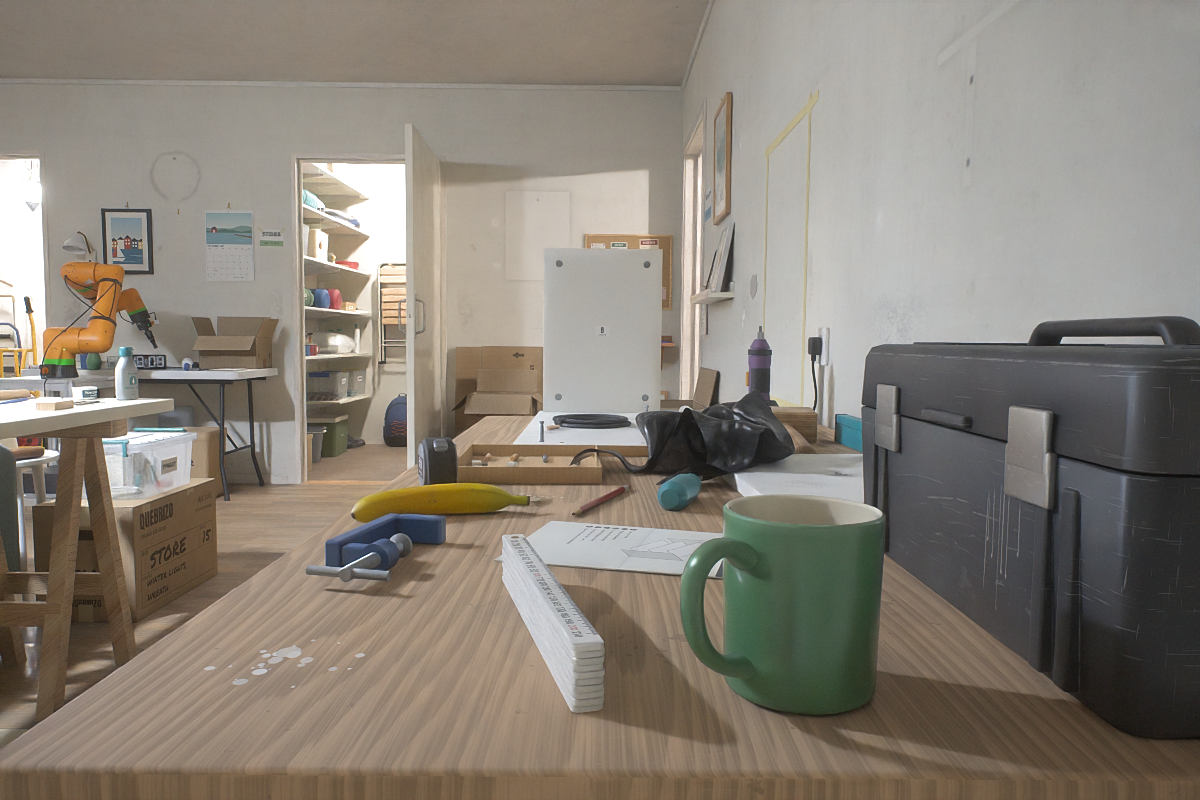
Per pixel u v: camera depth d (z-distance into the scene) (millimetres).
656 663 467
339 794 348
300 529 4054
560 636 430
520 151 5161
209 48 4536
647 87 5114
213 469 4752
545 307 1825
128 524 2692
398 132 5148
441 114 5141
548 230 5198
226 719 394
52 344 4133
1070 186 896
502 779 349
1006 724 397
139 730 382
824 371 1869
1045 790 350
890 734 386
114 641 2339
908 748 373
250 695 421
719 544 400
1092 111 858
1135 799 350
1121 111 810
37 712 2025
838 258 1767
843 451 1373
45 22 4180
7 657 2352
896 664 469
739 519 412
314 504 4659
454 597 582
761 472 1033
